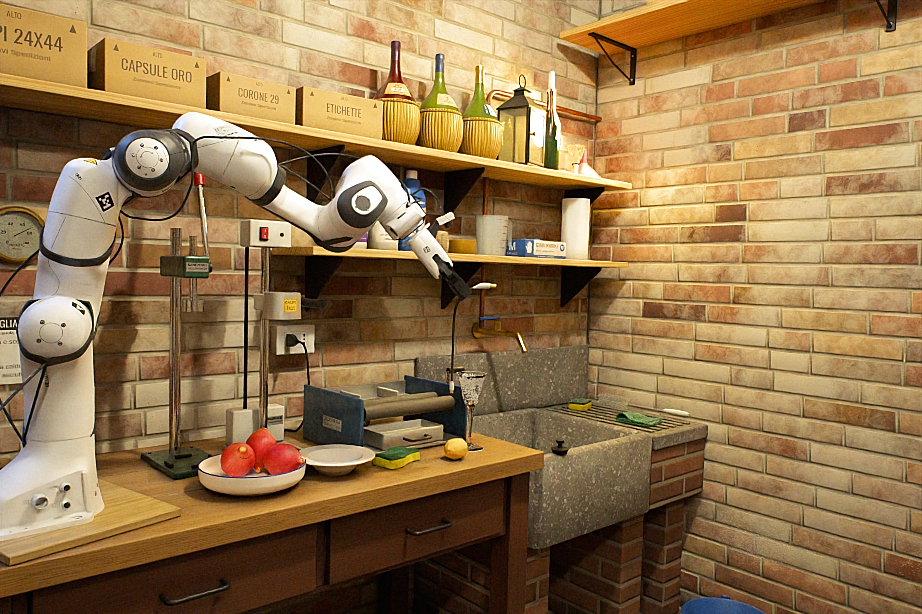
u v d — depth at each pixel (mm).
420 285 2375
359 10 2156
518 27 2602
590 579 2461
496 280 2606
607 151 2882
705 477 2579
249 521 1333
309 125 1847
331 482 1554
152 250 1800
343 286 2176
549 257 2525
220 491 1411
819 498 2283
